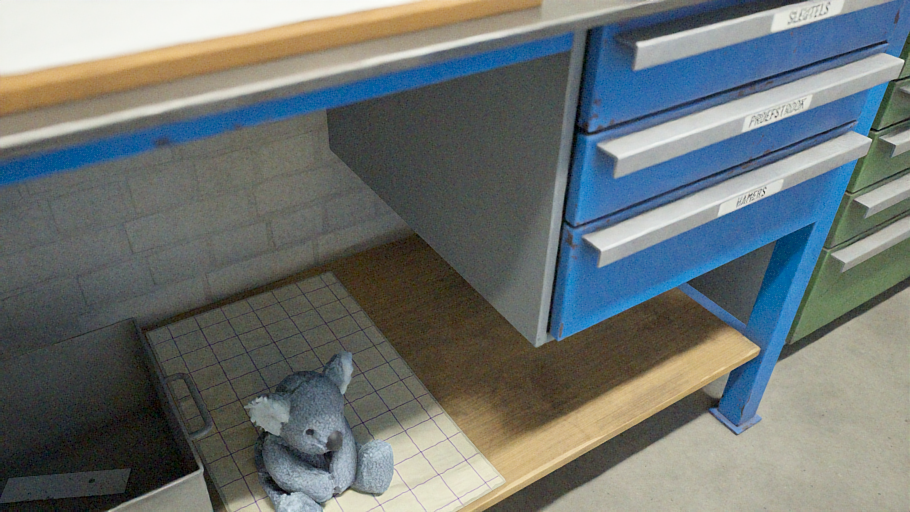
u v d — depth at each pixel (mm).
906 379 1481
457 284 1368
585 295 822
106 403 1057
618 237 759
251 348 1220
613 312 875
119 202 1181
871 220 1328
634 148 691
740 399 1331
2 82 397
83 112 406
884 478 1287
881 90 982
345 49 488
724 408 1373
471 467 1040
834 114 919
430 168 938
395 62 483
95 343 996
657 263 872
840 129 949
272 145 1280
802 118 881
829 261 1320
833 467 1304
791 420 1388
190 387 964
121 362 1035
